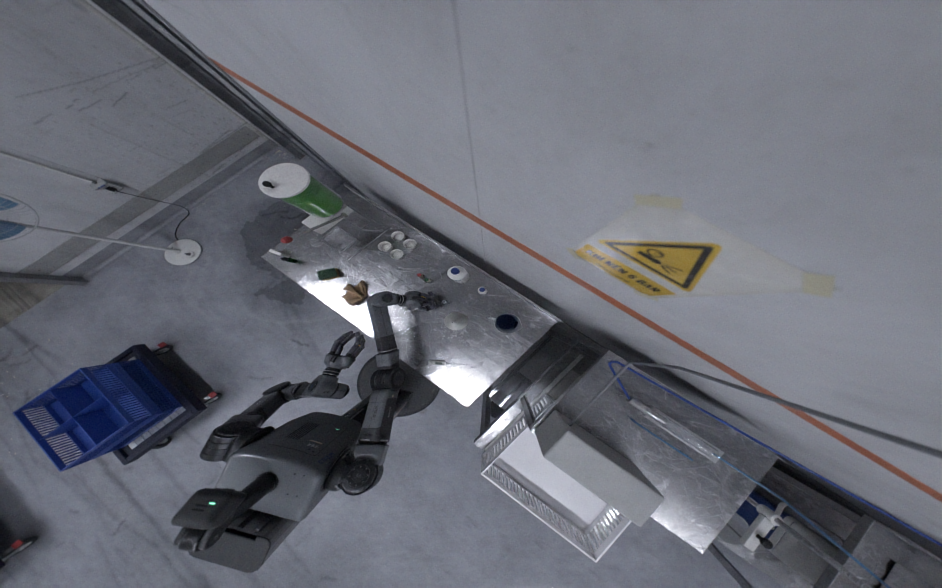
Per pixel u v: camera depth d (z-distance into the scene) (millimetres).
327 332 2113
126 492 1873
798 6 110
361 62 347
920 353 238
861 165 144
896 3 97
